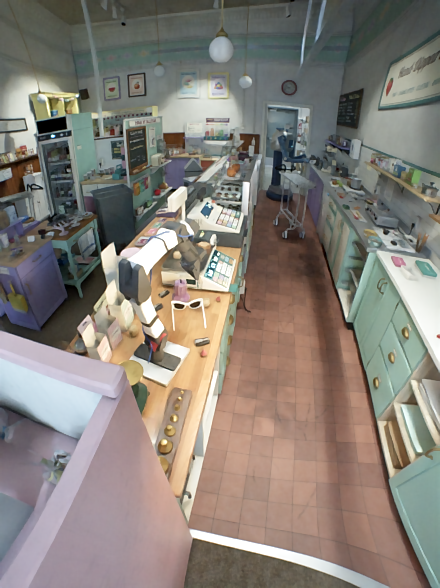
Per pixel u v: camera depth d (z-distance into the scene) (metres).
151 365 1.086
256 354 2.352
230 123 5.680
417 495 1.091
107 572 0.258
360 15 3.815
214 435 1.744
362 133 3.674
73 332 2.532
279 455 1.605
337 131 5.196
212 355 1.157
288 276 3.360
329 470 1.482
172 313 1.311
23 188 4.778
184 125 5.889
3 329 1.686
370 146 3.373
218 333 1.265
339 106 4.809
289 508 1.311
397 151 2.564
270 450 1.639
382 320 1.855
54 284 2.661
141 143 3.864
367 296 2.217
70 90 5.402
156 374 1.050
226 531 1.222
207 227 1.917
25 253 2.207
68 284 2.918
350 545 1.155
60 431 0.474
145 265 0.840
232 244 1.936
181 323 1.318
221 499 1.375
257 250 3.906
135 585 0.361
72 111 5.390
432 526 1.010
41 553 0.159
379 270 2.006
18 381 0.382
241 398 1.993
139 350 1.138
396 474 1.247
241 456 1.613
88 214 2.945
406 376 1.373
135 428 0.327
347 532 1.195
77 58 5.240
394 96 2.583
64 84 5.170
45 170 3.846
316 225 4.440
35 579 0.155
